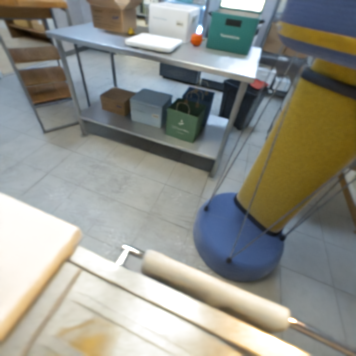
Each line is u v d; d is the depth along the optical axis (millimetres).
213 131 1765
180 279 363
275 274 1161
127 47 1200
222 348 269
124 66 3340
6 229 330
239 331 277
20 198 1368
